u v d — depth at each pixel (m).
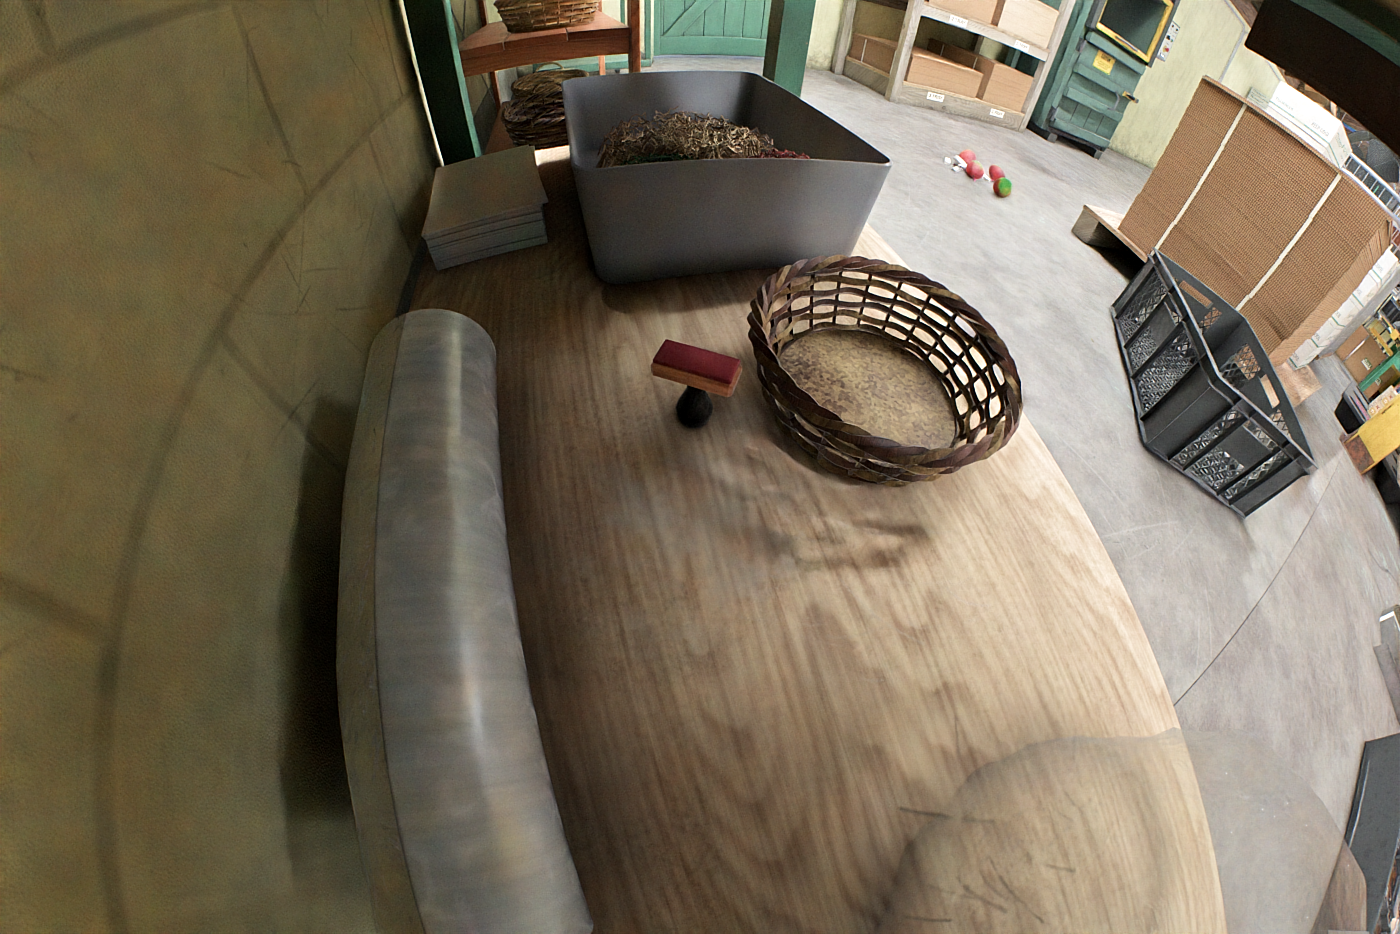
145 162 0.102
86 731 0.063
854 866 0.226
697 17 2.080
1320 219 0.424
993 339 0.371
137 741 0.087
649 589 0.320
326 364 0.328
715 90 0.677
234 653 0.171
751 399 0.416
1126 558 0.590
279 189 0.240
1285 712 0.411
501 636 0.226
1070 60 1.723
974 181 1.385
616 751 0.261
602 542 0.337
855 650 0.304
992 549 0.349
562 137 0.894
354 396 0.376
